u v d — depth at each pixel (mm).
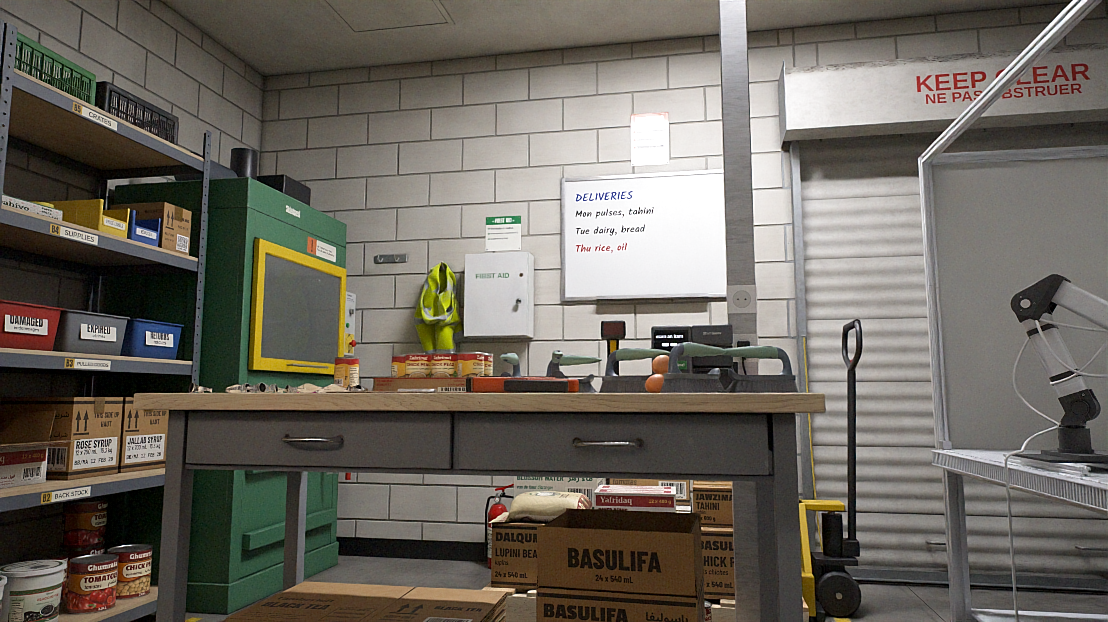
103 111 2711
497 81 4401
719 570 2801
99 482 2654
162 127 3251
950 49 3916
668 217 4093
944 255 2491
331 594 2057
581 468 1543
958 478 2352
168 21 3873
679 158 4138
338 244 4120
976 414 2417
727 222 2178
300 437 1629
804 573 2959
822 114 3717
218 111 4261
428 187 4412
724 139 2209
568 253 4180
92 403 2734
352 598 2016
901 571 3594
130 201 3419
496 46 4322
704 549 2821
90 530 2957
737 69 2226
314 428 1670
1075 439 1723
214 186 3341
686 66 4186
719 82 4138
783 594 1441
